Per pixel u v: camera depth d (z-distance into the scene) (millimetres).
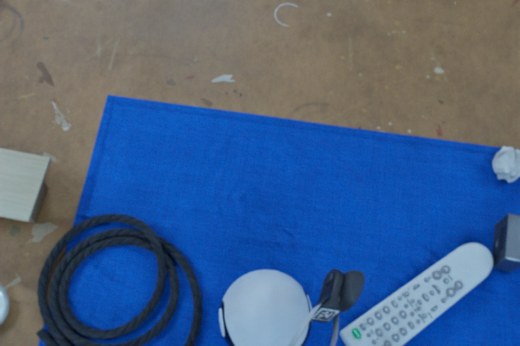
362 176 771
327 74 826
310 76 824
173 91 811
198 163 772
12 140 779
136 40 839
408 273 726
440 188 767
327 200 758
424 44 847
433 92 819
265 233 740
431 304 694
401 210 755
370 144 787
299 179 767
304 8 865
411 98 815
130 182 761
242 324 623
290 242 736
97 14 853
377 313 687
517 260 691
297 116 801
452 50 844
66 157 772
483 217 754
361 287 554
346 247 736
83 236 734
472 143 792
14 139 780
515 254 693
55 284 702
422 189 766
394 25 857
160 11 857
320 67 829
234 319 630
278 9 863
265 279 639
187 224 742
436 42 848
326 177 769
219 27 850
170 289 706
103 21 849
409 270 727
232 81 818
